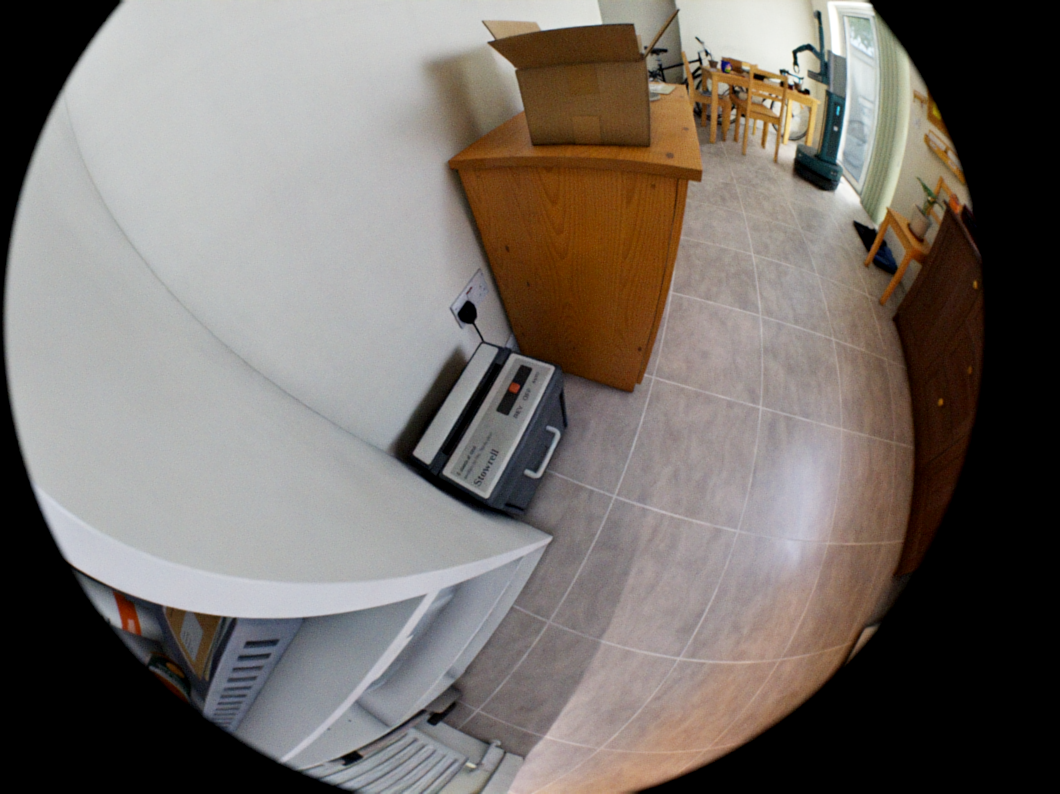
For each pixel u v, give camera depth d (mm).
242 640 58
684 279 1192
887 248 722
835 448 521
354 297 486
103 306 52
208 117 192
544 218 591
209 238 253
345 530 105
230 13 125
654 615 480
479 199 634
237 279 302
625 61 308
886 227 574
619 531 686
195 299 253
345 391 509
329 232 412
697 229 1374
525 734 251
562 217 566
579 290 707
